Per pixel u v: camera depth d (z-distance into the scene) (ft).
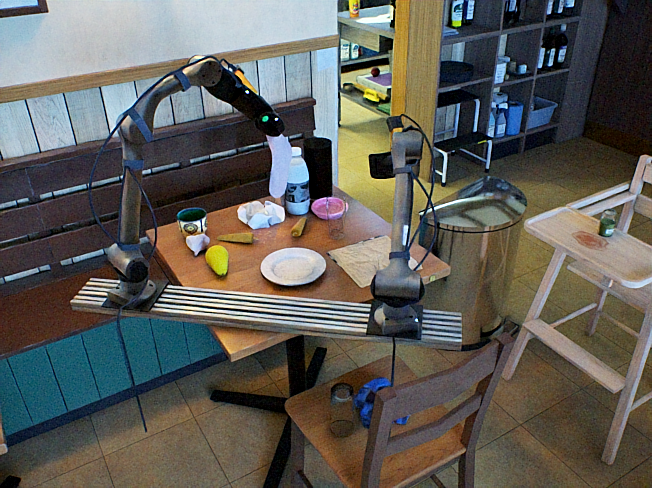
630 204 6.934
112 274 7.435
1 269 6.968
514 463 6.664
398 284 4.581
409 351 8.252
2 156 6.702
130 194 4.752
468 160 13.667
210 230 6.369
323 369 7.982
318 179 6.754
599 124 14.267
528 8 12.551
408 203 4.726
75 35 6.532
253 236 6.128
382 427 3.990
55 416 7.012
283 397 7.353
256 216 6.332
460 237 7.291
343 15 13.968
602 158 13.629
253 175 8.255
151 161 7.474
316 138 6.833
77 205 7.182
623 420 6.364
